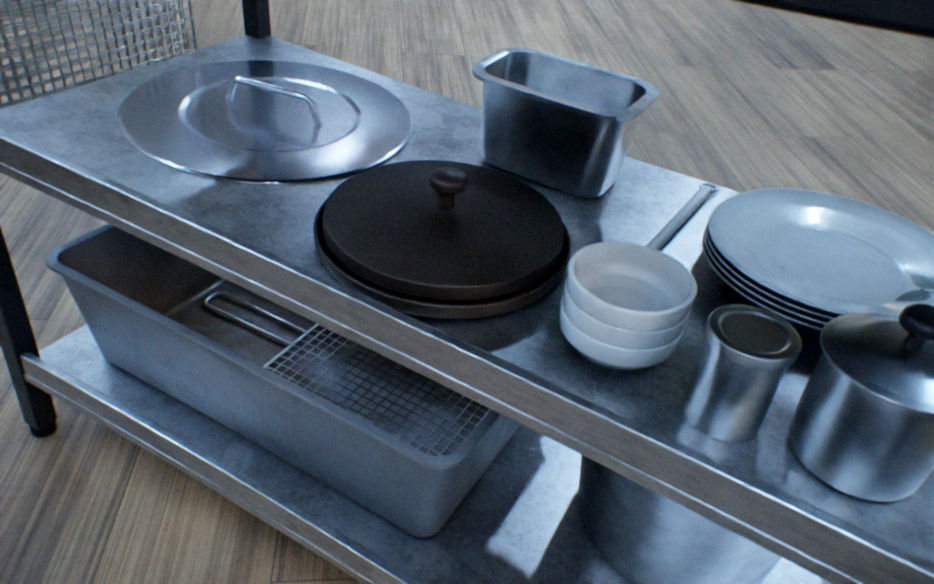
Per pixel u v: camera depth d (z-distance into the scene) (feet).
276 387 2.572
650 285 2.014
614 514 2.498
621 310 1.783
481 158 2.806
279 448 2.829
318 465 2.739
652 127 6.421
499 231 2.186
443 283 2.004
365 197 2.284
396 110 3.033
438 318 2.053
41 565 2.907
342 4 8.145
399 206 2.231
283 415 2.662
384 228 2.152
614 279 2.031
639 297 1.991
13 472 3.210
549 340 2.021
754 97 7.083
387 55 7.171
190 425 2.984
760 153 6.180
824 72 7.686
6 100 5.703
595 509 2.604
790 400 1.926
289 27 7.472
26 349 3.098
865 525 1.651
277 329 3.445
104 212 2.313
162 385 3.053
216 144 2.666
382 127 2.900
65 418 3.442
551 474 2.941
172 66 3.171
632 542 2.493
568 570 2.629
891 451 1.601
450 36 7.718
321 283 1.968
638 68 7.455
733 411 1.738
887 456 1.610
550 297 2.172
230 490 2.737
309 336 3.410
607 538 2.595
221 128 2.771
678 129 6.428
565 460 3.002
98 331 3.066
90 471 3.233
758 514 1.588
